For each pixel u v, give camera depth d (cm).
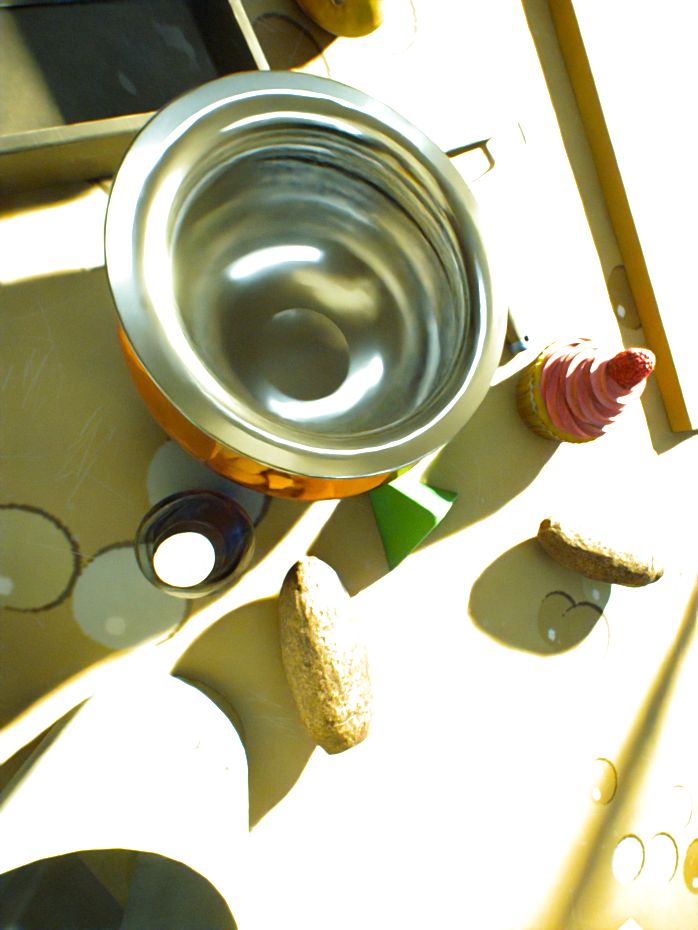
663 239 31.6
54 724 20.0
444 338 23.4
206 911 17.5
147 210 12.9
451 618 27.4
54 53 19.7
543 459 29.9
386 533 25.0
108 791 13.3
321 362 23.9
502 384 28.6
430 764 26.9
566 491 30.6
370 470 15.3
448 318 23.0
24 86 19.3
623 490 32.6
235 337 22.1
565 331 30.5
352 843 25.1
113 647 20.8
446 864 27.4
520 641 29.3
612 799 32.4
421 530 22.6
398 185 16.8
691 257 32.7
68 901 14.3
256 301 22.5
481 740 28.2
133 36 20.8
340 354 24.3
